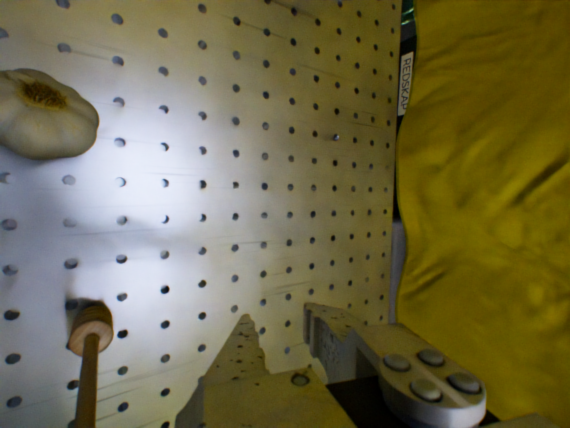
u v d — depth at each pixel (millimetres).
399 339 82
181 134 202
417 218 326
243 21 222
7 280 158
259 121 235
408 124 325
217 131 216
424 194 309
